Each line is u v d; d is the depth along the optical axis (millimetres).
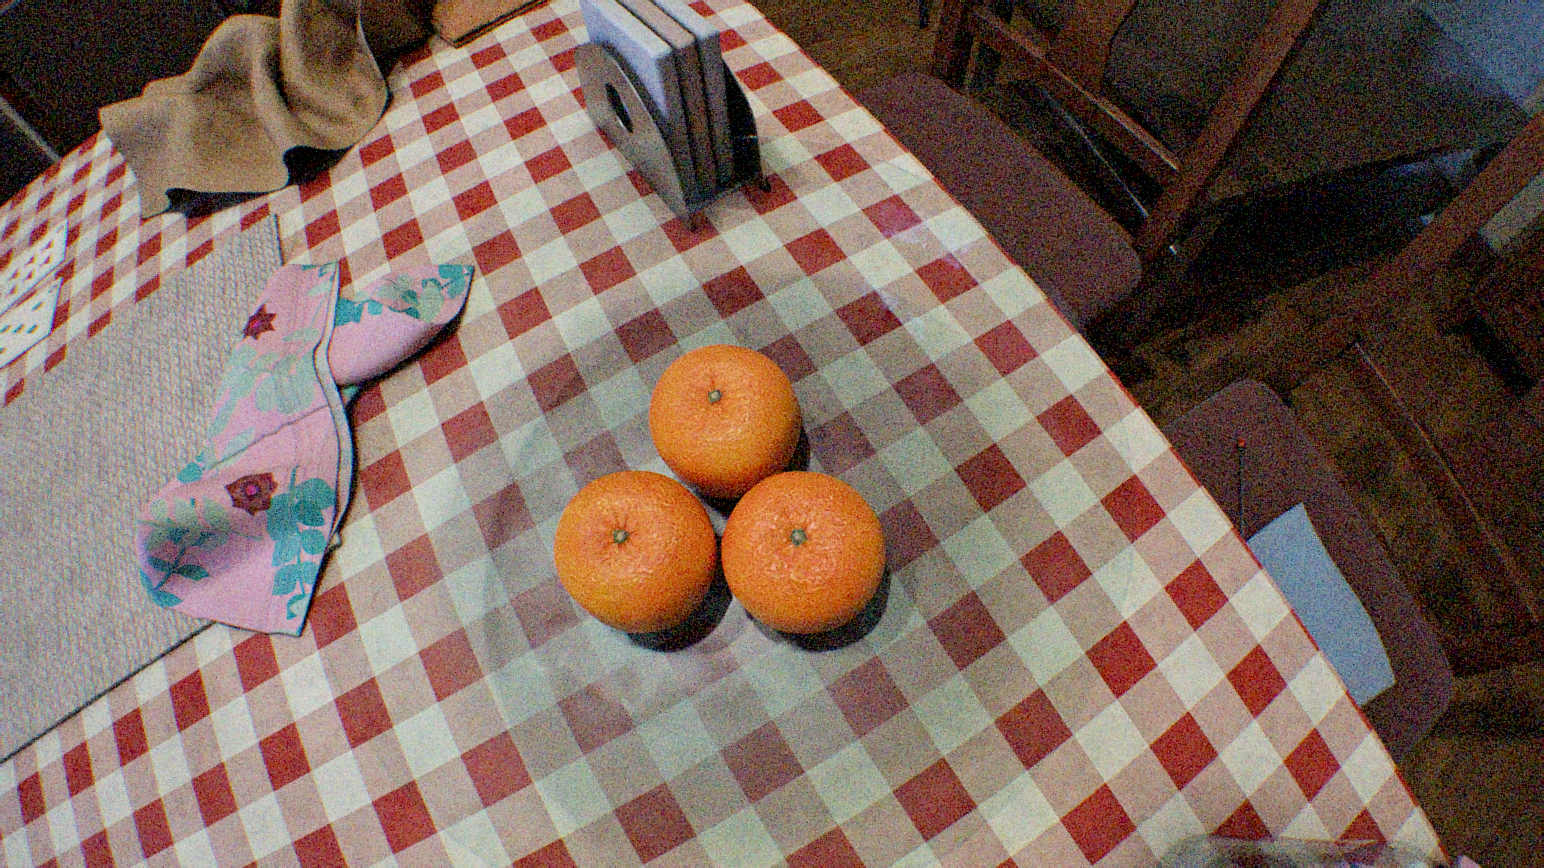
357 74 431
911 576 285
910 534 292
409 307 335
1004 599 280
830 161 383
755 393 260
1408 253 471
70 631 254
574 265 351
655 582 232
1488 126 954
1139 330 1139
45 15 1106
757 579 235
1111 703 261
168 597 260
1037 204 756
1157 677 265
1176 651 269
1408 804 233
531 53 434
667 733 257
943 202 370
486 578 282
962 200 755
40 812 215
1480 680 937
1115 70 913
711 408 262
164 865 215
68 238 382
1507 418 439
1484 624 982
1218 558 286
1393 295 501
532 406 316
